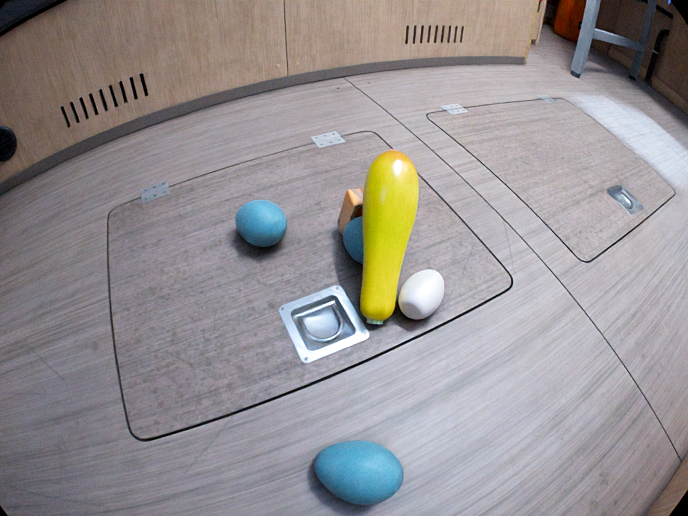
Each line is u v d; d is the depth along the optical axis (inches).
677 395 12.59
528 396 13.87
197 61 26.22
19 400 12.42
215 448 12.55
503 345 15.56
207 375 14.59
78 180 23.66
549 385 14.11
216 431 13.02
